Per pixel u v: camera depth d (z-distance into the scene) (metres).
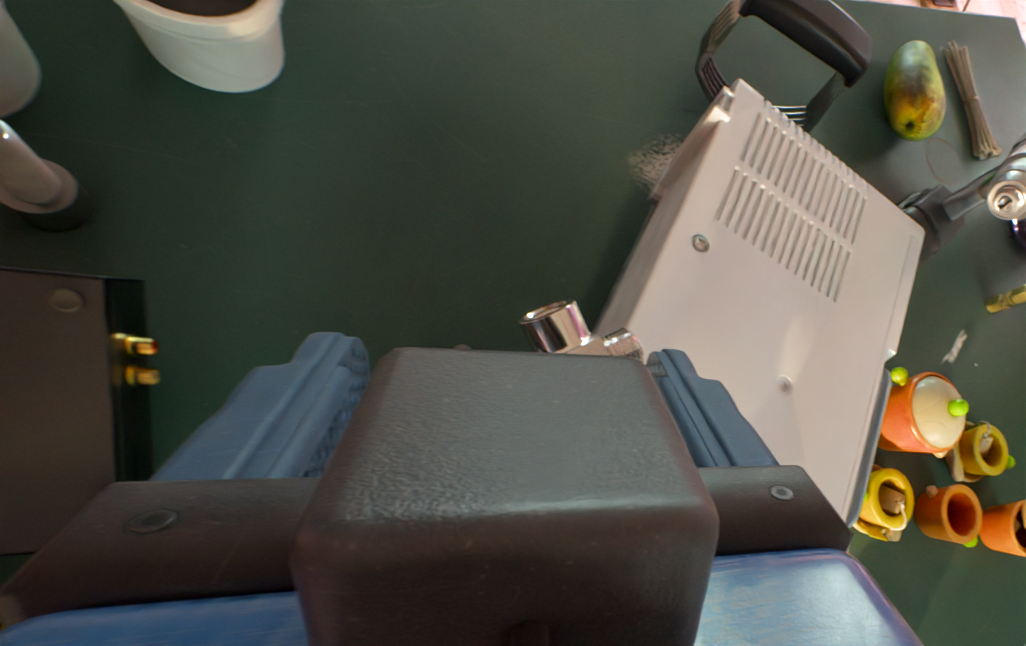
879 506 0.494
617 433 0.055
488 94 0.428
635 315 0.301
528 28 0.454
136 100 0.325
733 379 0.324
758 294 0.344
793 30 0.436
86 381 0.245
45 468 0.245
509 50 0.443
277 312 0.339
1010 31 0.837
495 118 0.427
